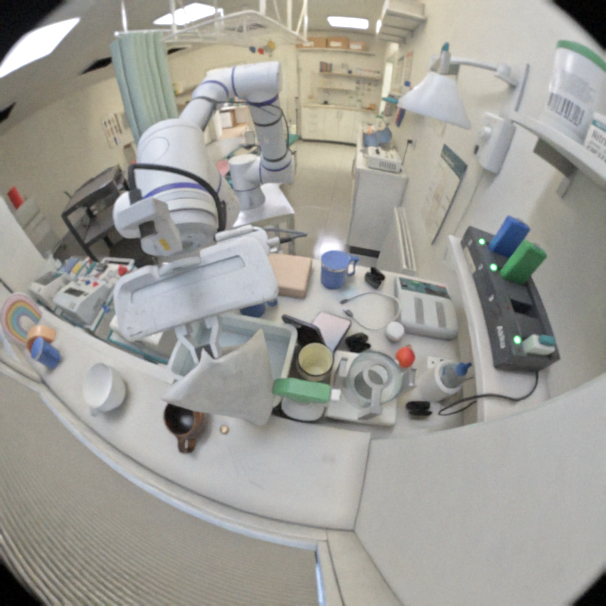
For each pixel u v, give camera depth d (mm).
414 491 188
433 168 914
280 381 320
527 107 209
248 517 304
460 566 65
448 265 763
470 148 543
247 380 283
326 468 386
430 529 126
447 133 704
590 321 164
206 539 187
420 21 514
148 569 79
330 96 3428
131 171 129
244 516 304
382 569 151
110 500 161
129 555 83
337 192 2776
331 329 610
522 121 153
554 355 210
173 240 193
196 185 205
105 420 396
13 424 113
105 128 2460
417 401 498
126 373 475
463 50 336
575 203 177
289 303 693
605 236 120
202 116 387
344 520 322
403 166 1484
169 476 352
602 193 103
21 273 667
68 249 2405
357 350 599
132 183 133
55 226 2289
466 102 482
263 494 353
